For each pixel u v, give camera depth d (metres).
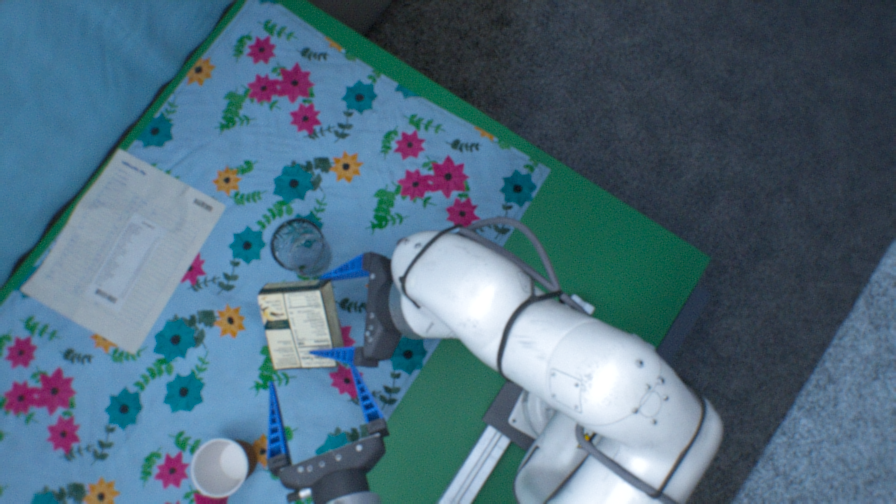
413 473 0.994
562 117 2.010
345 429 1.006
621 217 1.071
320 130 1.102
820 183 1.965
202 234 1.067
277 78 1.120
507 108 2.016
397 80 1.120
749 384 1.851
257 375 1.023
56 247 1.063
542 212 1.073
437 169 1.087
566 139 1.996
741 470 1.806
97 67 0.963
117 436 1.005
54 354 1.030
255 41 1.134
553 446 0.693
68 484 0.992
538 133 2.000
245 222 1.071
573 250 1.060
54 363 1.028
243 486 0.990
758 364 1.862
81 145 1.031
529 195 1.078
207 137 1.100
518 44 2.058
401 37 2.065
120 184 1.083
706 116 2.009
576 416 0.473
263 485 0.991
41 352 1.031
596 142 1.994
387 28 2.071
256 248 1.062
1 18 0.786
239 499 0.982
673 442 0.475
